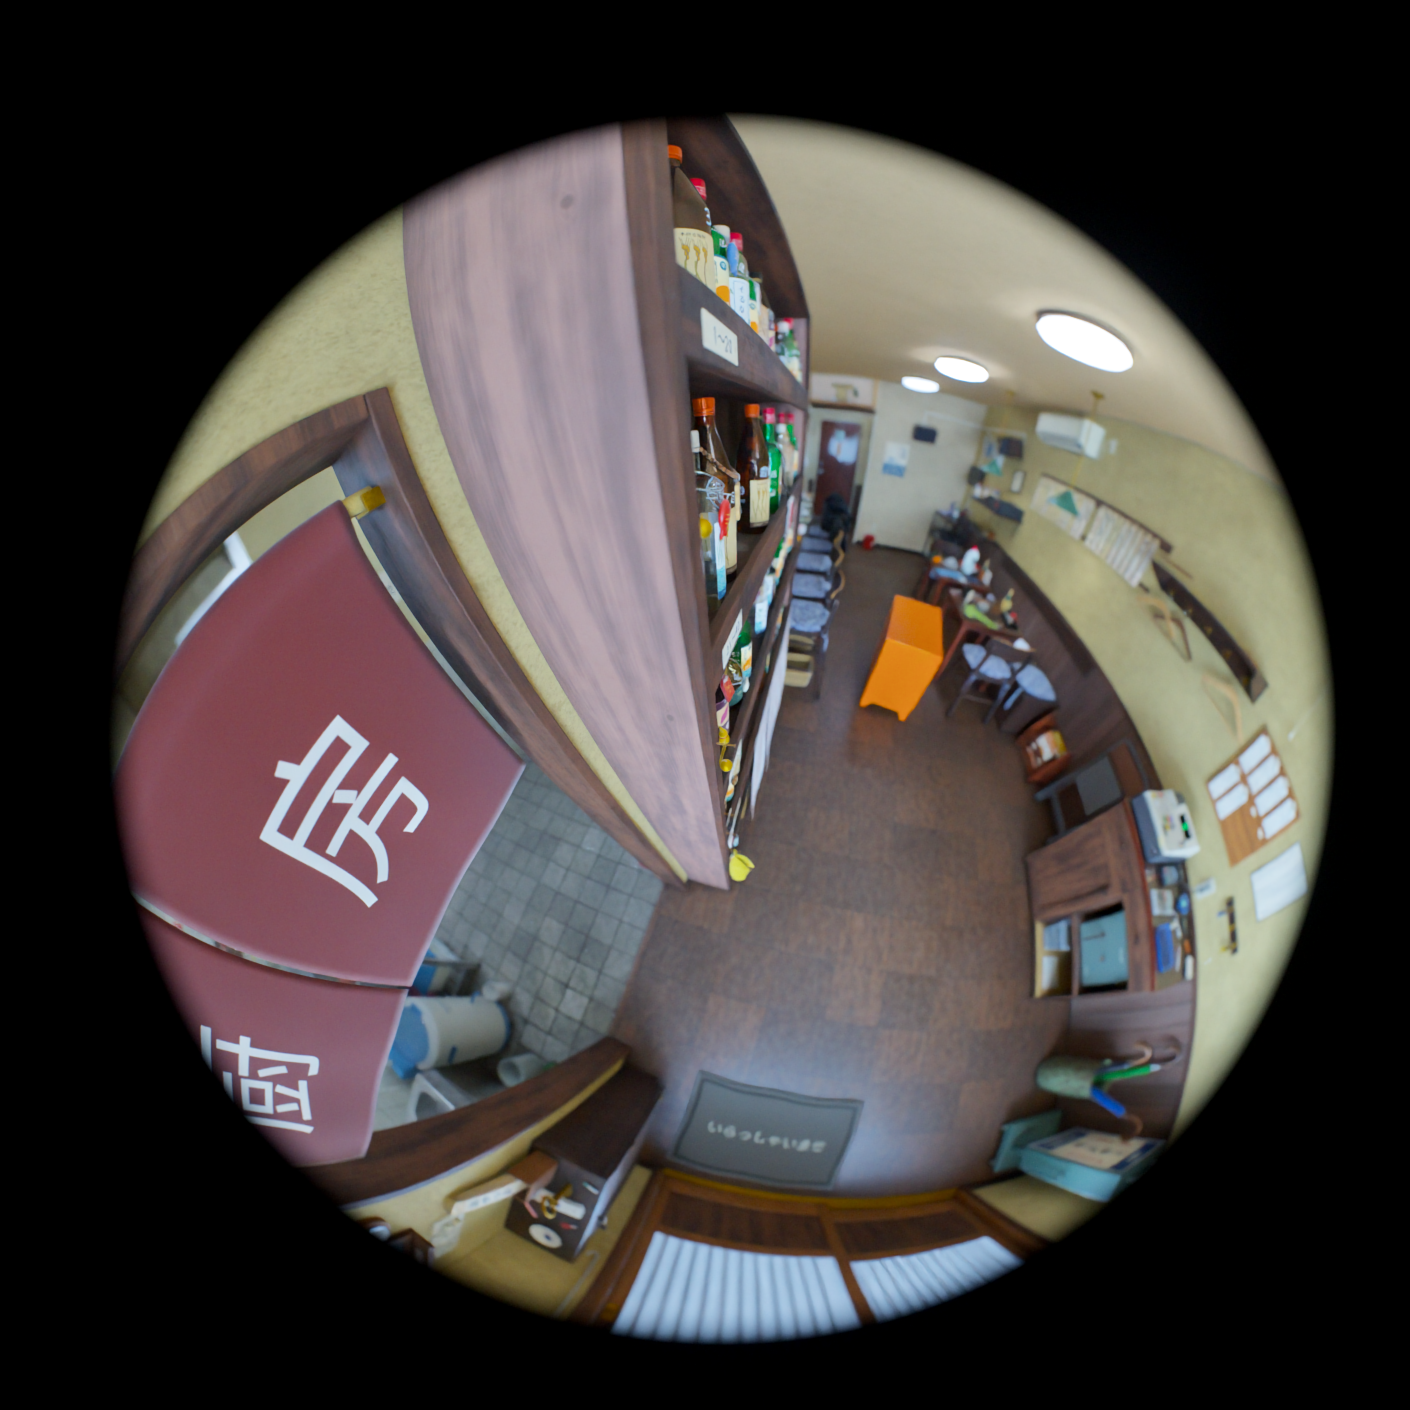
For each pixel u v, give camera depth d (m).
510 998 1.253
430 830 0.313
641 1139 0.698
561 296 0.086
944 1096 0.804
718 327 0.157
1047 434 1.351
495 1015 1.084
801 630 2.089
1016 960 1.175
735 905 1.600
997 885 1.477
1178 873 0.500
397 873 0.264
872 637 3.030
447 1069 0.778
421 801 0.297
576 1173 0.326
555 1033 1.160
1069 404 0.936
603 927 1.539
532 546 0.269
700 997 1.308
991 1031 0.966
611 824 0.824
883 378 2.569
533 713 0.413
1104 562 1.225
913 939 1.385
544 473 0.205
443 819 0.331
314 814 0.167
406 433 0.141
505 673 0.350
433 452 0.177
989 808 1.800
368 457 0.131
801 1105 0.918
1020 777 1.912
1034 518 1.997
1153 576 0.804
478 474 0.209
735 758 0.729
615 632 0.338
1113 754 1.173
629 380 0.140
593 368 0.134
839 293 0.696
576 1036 1.162
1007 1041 0.896
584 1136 0.483
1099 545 1.226
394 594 1.104
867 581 3.842
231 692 0.078
